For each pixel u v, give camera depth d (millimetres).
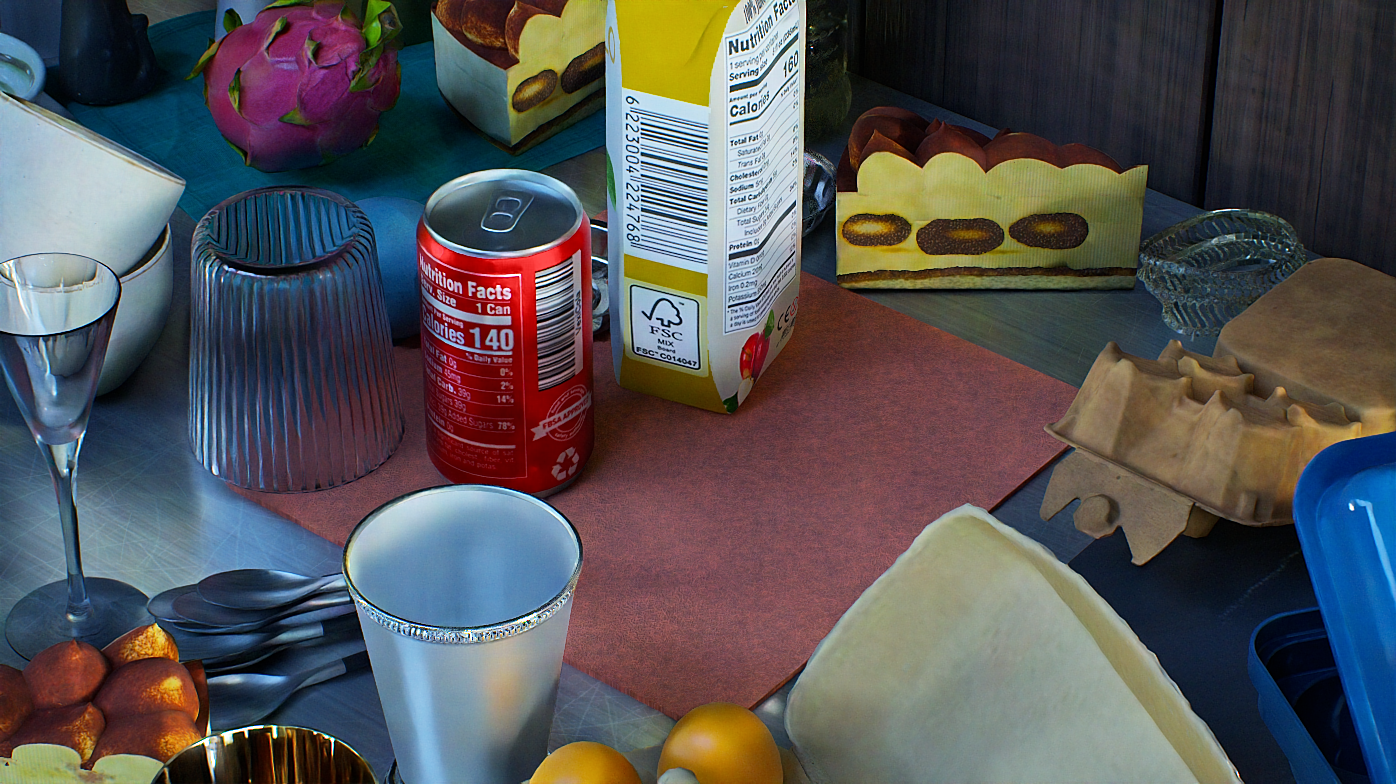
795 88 1434
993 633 1256
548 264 1372
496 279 1368
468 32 1638
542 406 1406
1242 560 1407
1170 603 1385
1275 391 1416
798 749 1261
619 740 1320
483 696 1225
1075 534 1422
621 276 1454
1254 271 1534
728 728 1225
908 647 1271
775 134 1426
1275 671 1278
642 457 1458
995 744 1237
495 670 1218
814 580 1393
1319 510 1194
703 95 1389
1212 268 1573
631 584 1390
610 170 1441
